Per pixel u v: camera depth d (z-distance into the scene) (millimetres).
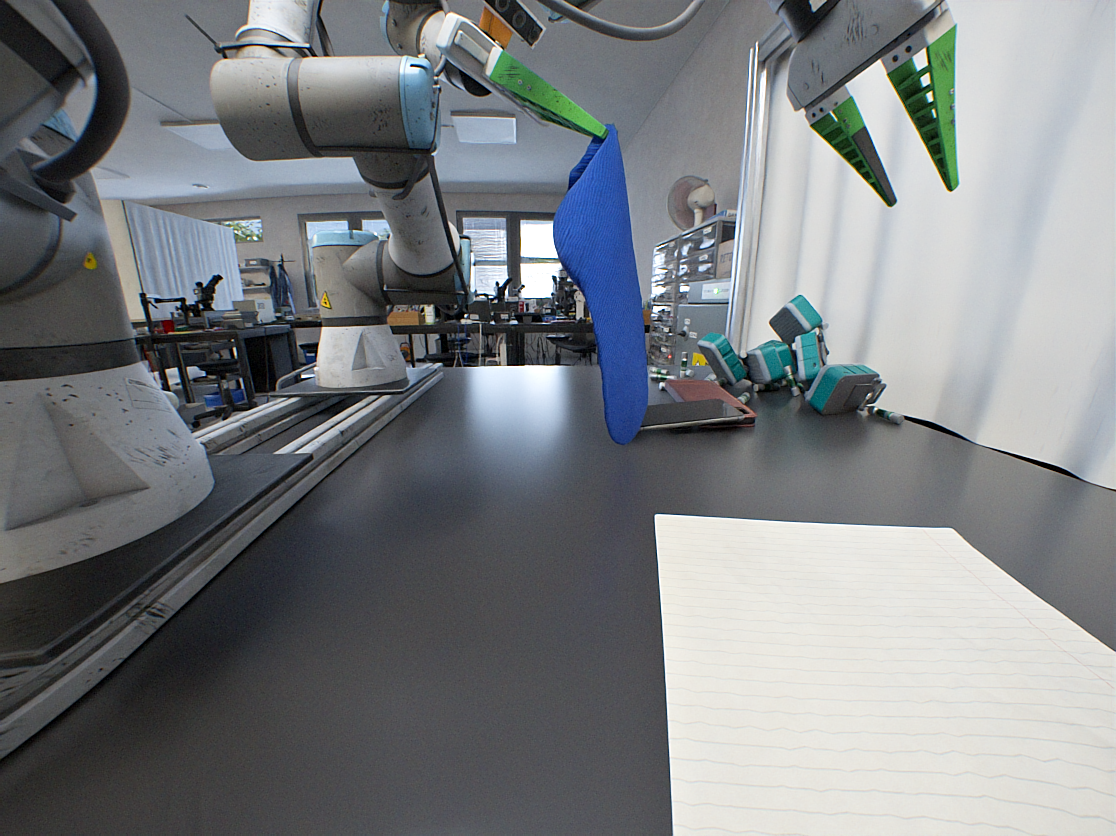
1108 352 295
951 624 156
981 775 97
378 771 104
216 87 230
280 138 260
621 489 298
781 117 733
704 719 124
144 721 107
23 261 105
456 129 3377
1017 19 343
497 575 199
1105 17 286
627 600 183
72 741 100
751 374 711
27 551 122
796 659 146
